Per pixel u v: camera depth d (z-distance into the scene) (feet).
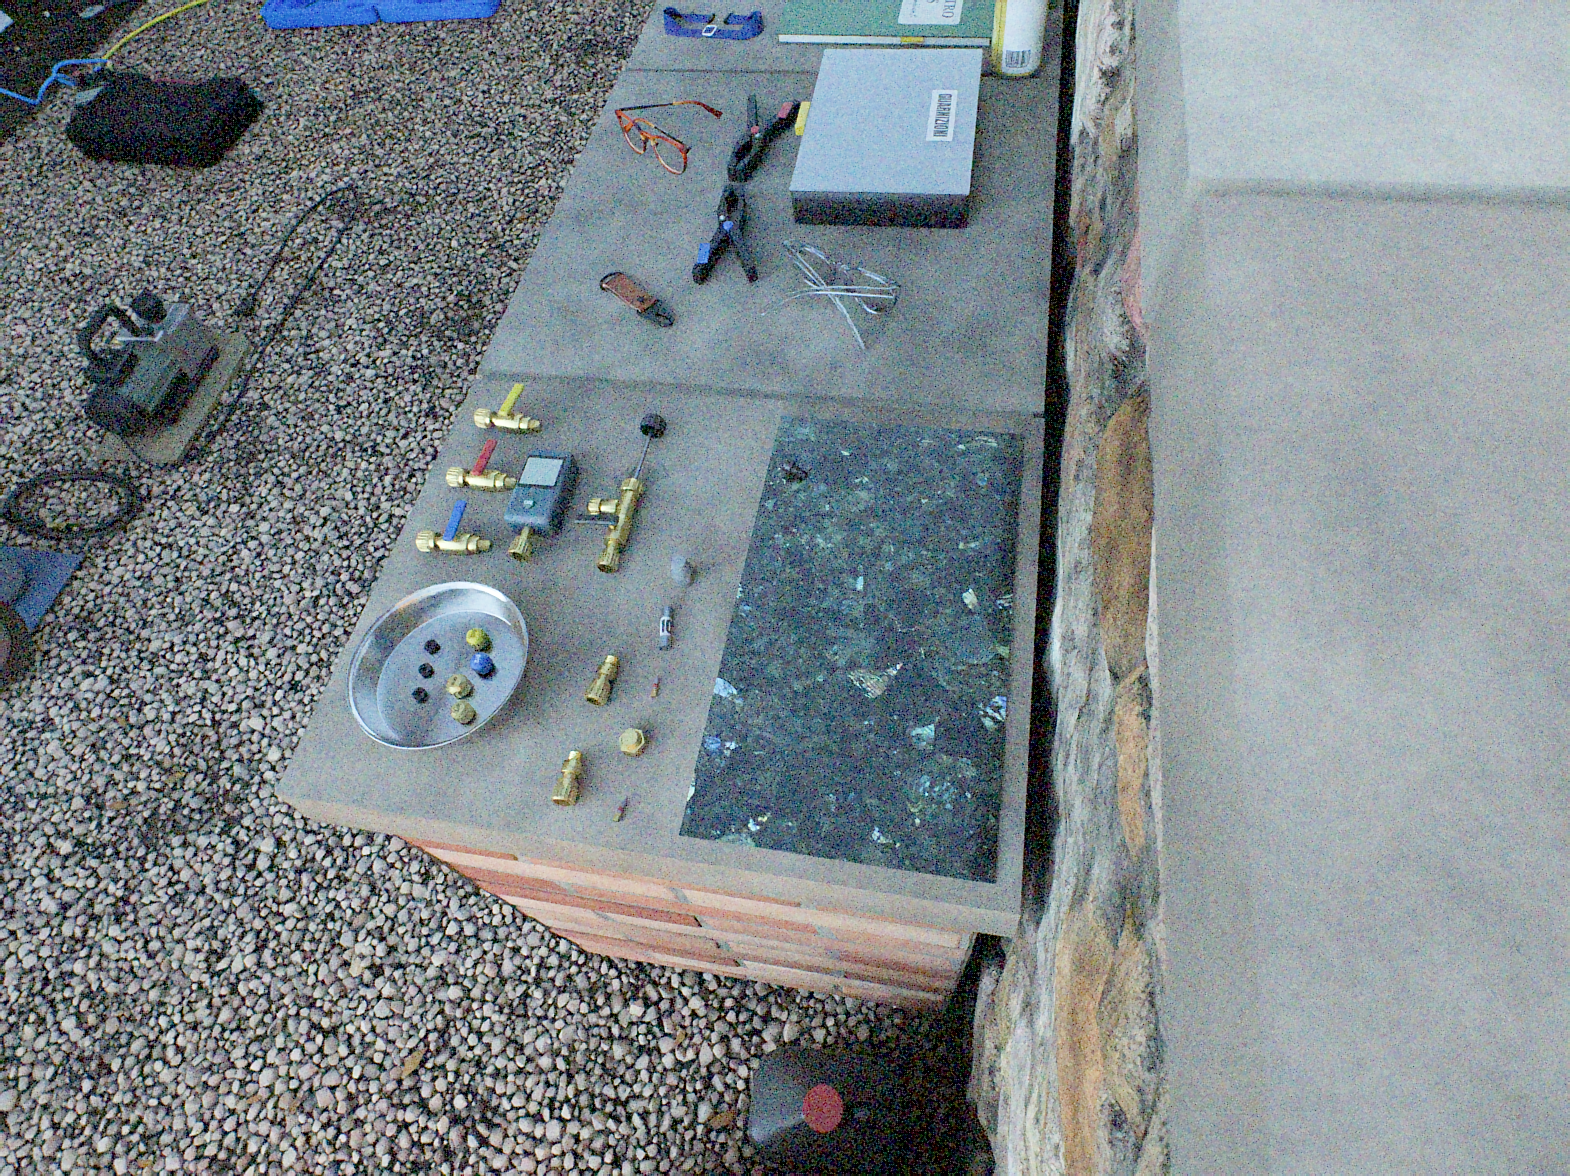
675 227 3.527
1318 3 1.053
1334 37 1.015
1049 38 3.988
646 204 3.619
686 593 2.639
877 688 2.418
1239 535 0.692
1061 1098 1.645
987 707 2.362
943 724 2.348
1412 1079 0.496
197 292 7.765
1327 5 1.049
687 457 2.909
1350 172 0.899
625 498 2.763
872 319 3.166
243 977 4.746
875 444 2.857
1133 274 1.728
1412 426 0.725
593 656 2.556
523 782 2.377
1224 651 0.667
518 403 3.101
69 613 6.115
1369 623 0.639
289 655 5.774
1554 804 0.565
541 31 9.617
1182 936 0.682
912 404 2.976
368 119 9.024
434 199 8.217
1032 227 3.345
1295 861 0.561
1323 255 0.835
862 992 4.100
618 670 2.526
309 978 4.704
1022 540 2.633
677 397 3.051
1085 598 1.993
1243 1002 0.552
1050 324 3.621
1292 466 0.715
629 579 2.682
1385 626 0.637
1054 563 2.832
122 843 5.229
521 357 3.220
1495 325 0.773
